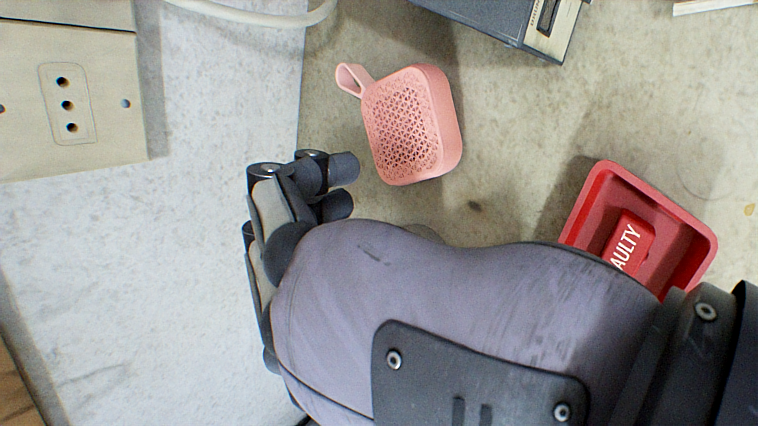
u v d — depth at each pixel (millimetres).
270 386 518
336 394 65
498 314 57
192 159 289
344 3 315
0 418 207
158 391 338
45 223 208
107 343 274
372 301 60
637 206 284
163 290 307
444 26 292
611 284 61
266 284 82
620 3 245
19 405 215
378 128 302
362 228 66
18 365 219
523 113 294
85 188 223
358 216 389
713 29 231
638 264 275
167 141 264
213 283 358
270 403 533
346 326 60
